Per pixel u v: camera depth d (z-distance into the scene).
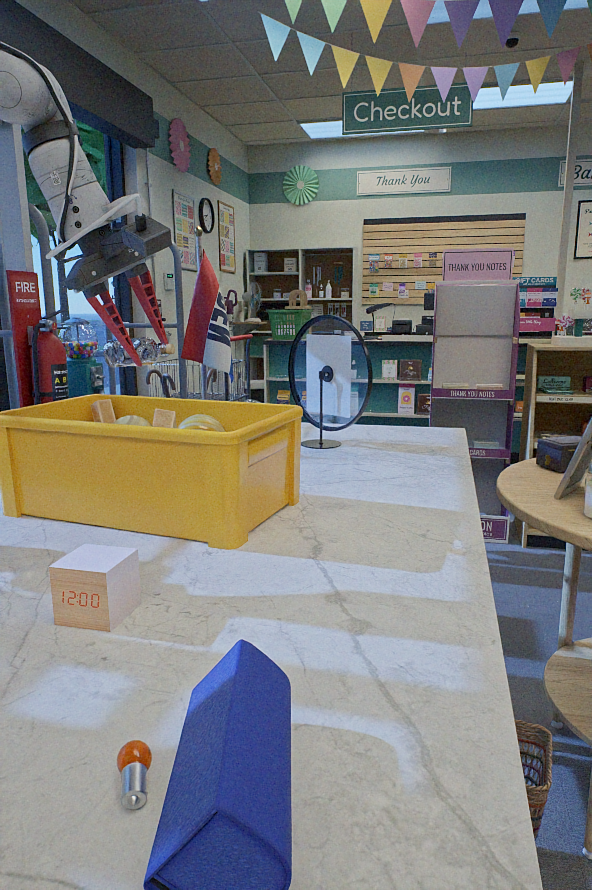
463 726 0.464
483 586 0.697
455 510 0.958
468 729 0.461
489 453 3.158
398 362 4.774
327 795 0.399
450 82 3.870
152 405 1.083
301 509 0.966
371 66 3.781
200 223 5.638
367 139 6.543
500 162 6.306
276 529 0.879
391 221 6.652
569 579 1.661
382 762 0.427
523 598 2.547
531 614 2.414
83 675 0.531
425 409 4.745
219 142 6.014
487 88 5.033
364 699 0.496
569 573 1.658
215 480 0.788
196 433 0.781
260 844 0.307
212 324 3.076
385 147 6.519
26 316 1.992
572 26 3.973
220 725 0.371
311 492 1.055
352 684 0.516
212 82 4.926
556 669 1.588
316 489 1.073
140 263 0.876
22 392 1.990
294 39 4.148
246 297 6.607
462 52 4.371
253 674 0.424
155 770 0.421
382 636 0.591
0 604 0.659
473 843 0.363
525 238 6.402
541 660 2.099
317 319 1.400
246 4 3.665
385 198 6.625
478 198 6.422
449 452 1.343
